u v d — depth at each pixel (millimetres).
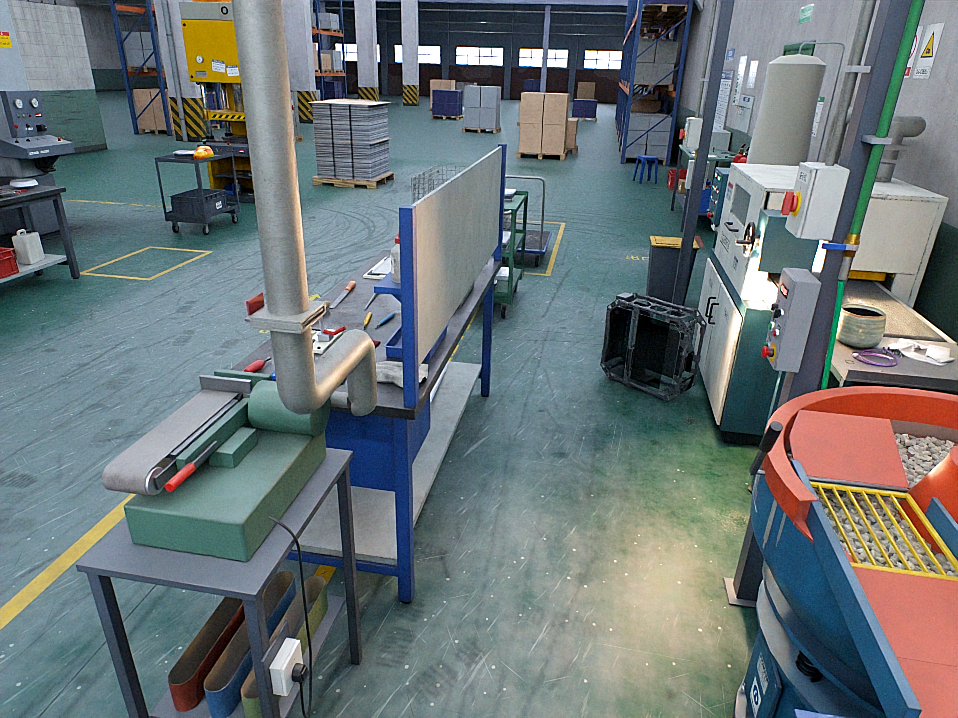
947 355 2383
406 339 1901
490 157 2988
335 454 1797
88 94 13239
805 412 1690
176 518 1379
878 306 2875
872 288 3123
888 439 1623
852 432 1642
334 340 2443
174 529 1394
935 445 1858
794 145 4615
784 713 1701
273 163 1116
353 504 2584
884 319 2366
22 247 5345
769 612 1792
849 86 1720
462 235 2528
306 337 1275
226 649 1704
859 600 1134
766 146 4682
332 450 1815
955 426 1875
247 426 1710
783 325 1955
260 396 1623
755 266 3043
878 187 3128
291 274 1206
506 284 5296
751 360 3240
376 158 10454
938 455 1809
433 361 2314
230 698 1622
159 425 1510
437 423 3193
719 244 3954
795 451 1613
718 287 3763
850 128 1784
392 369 2191
